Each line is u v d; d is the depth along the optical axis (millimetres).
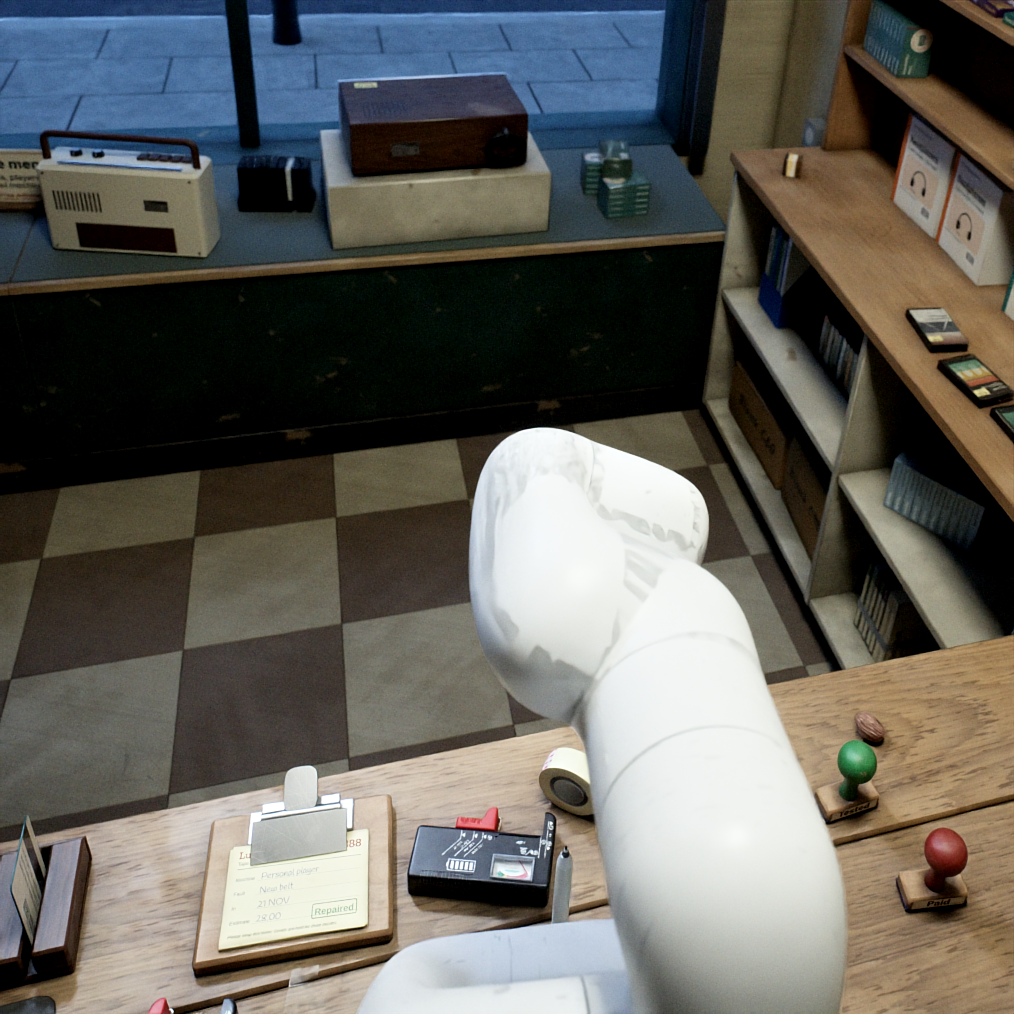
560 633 427
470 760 919
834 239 2092
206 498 2426
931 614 1749
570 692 430
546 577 439
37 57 4548
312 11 5343
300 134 2865
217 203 2506
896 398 1966
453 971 513
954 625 1733
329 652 2098
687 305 2678
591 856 856
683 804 348
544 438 540
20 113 4064
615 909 349
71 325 2238
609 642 430
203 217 2249
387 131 2298
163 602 2168
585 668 428
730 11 2866
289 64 4713
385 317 2445
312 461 2558
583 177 2698
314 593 2219
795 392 2238
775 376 2289
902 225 2167
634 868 342
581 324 2614
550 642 427
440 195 2383
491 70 4855
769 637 2219
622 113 3172
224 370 2395
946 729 985
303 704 1995
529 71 4883
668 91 3058
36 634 2078
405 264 2378
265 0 5428
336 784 890
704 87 2845
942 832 825
